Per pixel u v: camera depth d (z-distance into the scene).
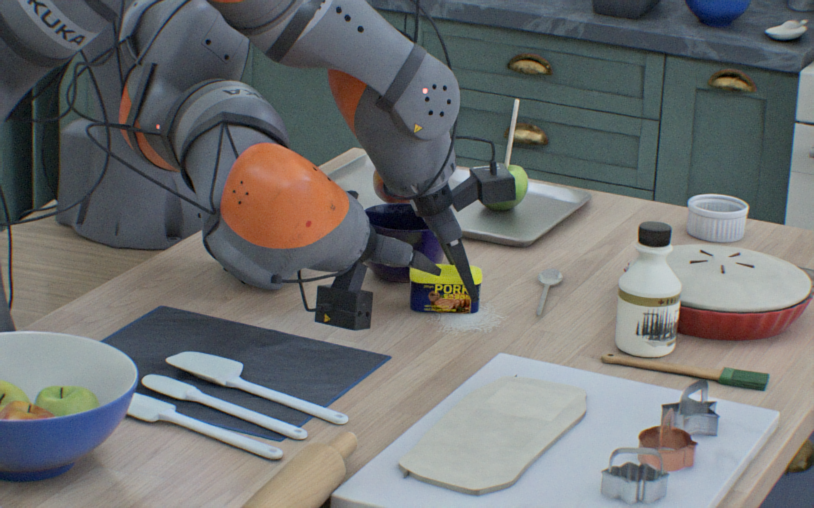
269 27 2.536
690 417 2.384
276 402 2.482
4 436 2.163
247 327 2.702
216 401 2.453
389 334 2.705
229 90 2.643
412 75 2.585
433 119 2.623
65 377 2.381
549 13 4.488
